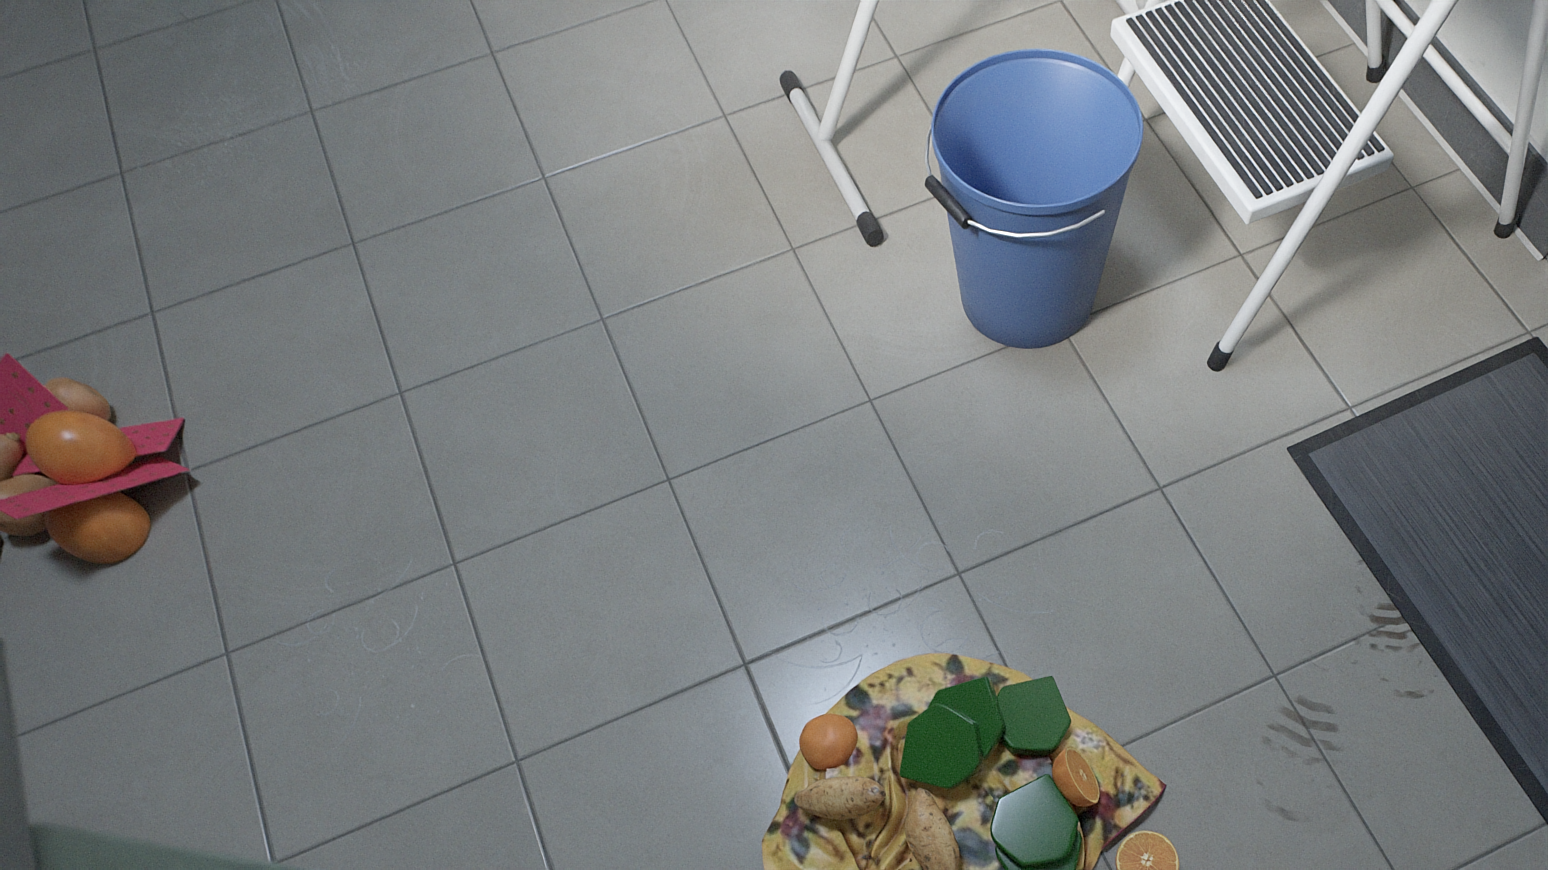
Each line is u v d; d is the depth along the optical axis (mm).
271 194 1283
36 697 1048
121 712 1042
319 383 1181
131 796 1010
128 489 1134
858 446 1144
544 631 1068
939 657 1047
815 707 1036
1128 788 989
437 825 997
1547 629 1052
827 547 1100
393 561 1099
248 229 1263
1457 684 1034
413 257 1245
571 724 1032
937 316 1206
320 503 1125
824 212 1263
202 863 144
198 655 1063
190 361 1194
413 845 990
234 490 1132
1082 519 1109
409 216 1268
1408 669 1044
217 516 1121
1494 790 999
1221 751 1015
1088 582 1082
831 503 1119
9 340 1207
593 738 1027
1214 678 1043
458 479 1134
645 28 1379
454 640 1066
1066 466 1132
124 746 1029
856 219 1234
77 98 1344
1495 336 1188
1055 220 965
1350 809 994
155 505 1127
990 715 966
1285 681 1041
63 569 1100
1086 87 1028
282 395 1176
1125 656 1052
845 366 1182
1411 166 1280
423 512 1120
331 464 1143
